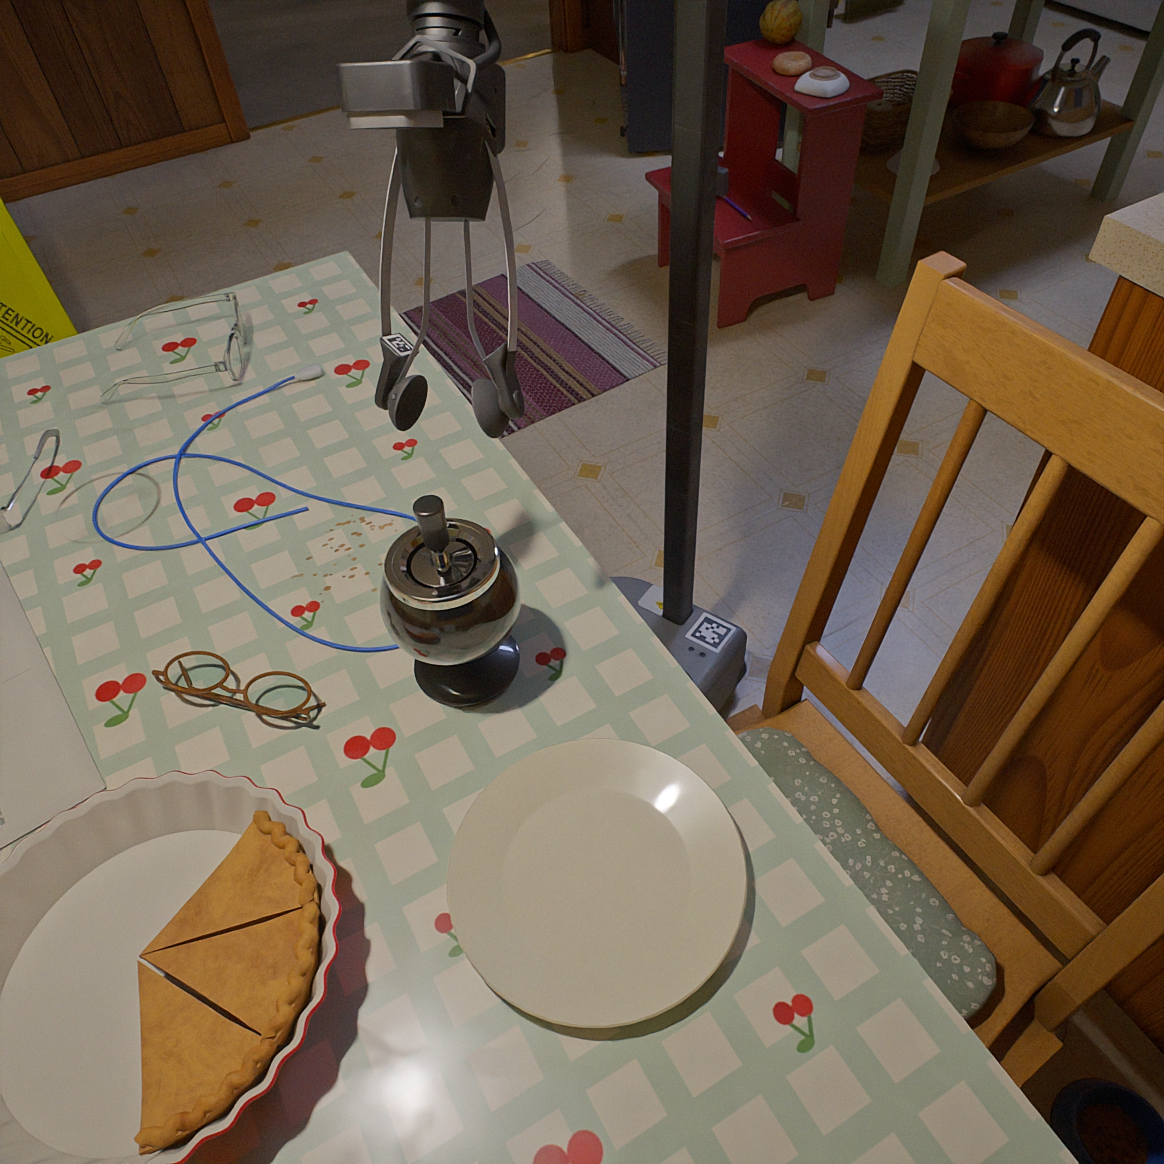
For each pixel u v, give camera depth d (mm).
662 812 612
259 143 3154
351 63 480
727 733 656
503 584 621
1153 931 684
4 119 2814
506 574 626
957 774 1325
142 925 578
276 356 996
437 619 602
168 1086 487
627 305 2377
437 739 666
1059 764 1124
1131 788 1034
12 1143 489
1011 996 811
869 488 809
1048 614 1037
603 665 702
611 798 622
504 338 2295
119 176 3038
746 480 1919
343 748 665
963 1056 512
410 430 901
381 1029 537
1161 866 1042
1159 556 878
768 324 2288
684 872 585
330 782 647
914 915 830
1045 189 2662
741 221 2134
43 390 977
